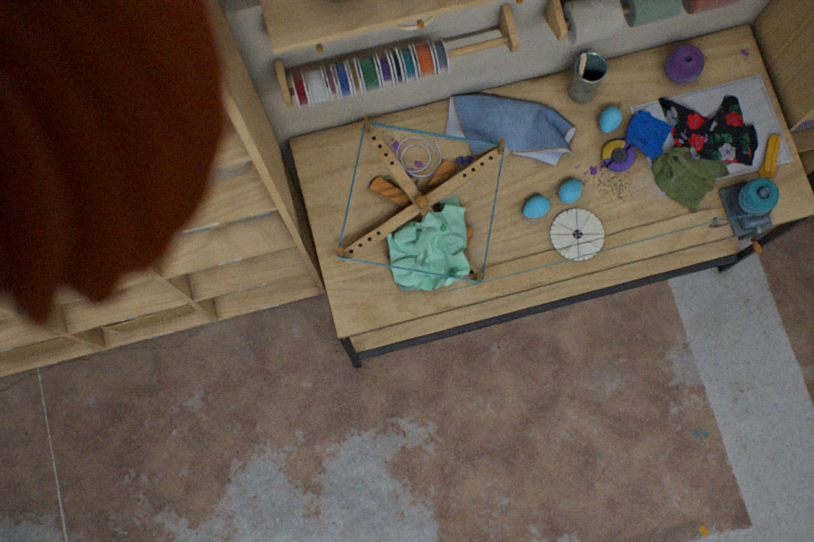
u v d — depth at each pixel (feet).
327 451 10.112
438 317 9.797
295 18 5.339
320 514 9.960
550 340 10.411
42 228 1.118
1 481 10.023
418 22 6.220
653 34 8.244
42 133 1.092
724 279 10.587
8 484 10.016
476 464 10.092
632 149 8.215
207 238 8.001
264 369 10.313
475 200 8.179
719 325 10.464
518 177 8.231
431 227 7.843
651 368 10.347
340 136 8.308
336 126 8.349
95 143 1.102
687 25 8.256
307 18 5.339
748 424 10.214
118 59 1.105
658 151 8.211
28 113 1.059
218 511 9.961
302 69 7.066
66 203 1.174
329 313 10.464
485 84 8.321
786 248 10.676
